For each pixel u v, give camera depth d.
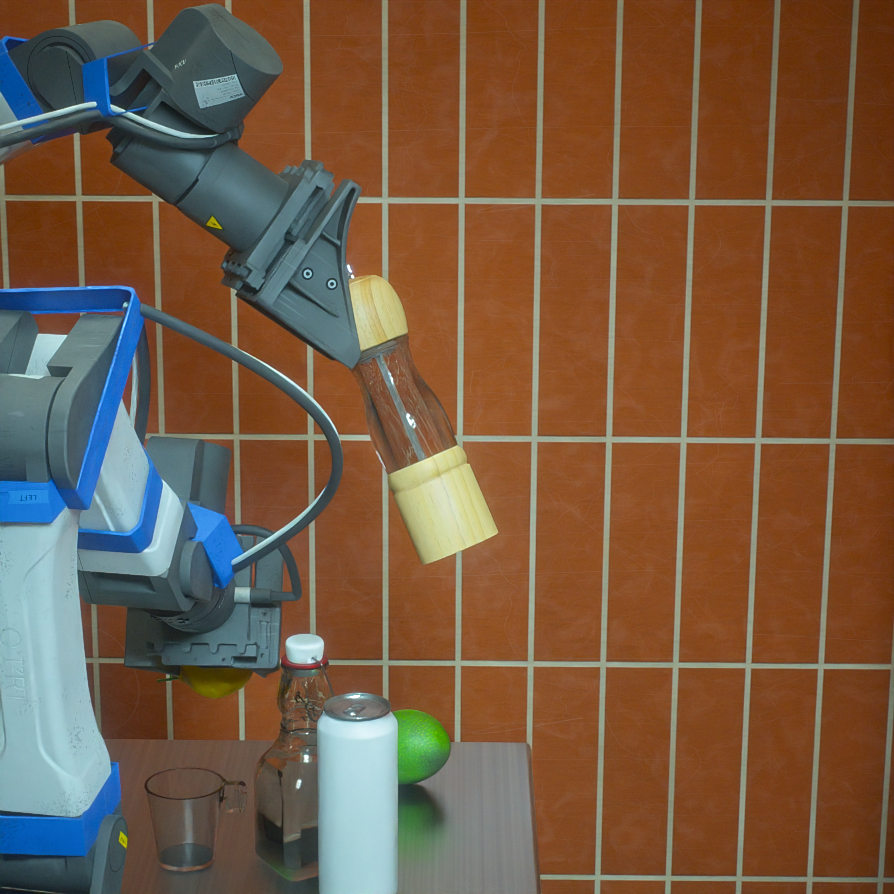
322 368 2.020
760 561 2.064
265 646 1.657
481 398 2.026
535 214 1.982
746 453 2.037
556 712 2.105
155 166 1.482
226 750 1.879
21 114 1.498
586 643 2.086
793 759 2.115
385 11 1.937
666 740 2.111
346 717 1.568
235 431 2.036
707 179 1.972
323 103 1.958
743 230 1.984
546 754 2.116
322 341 1.522
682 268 1.993
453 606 2.078
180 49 1.465
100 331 1.296
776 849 2.139
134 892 1.635
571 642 2.086
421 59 1.947
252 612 1.664
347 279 1.513
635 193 1.976
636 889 2.151
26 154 1.972
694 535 2.058
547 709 2.104
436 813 1.765
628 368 2.018
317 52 1.946
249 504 2.054
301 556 2.067
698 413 2.028
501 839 1.722
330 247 1.513
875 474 2.041
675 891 2.151
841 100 1.953
